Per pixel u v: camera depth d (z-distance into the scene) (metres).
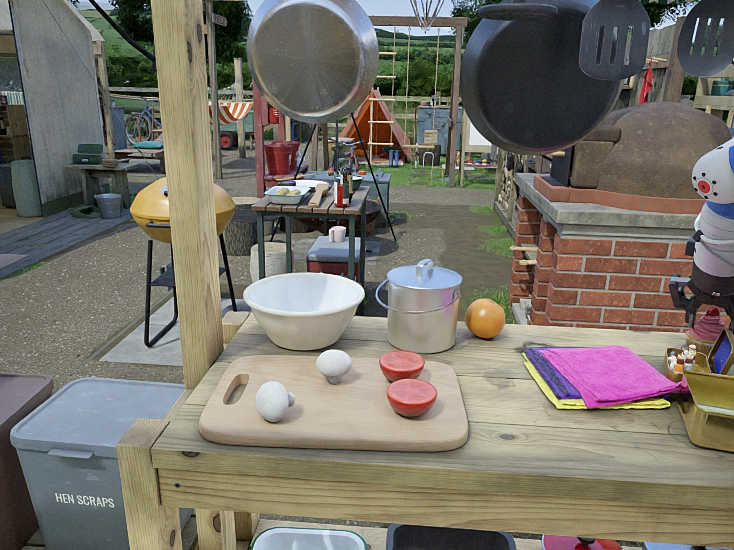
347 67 0.830
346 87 0.843
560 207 2.387
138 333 3.017
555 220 2.368
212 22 7.253
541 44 0.792
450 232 5.311
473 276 4.084
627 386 0.811
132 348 2.846
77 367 2.654
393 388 0.744
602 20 0.700
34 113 5.204
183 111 0.774
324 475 0.683
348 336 1.011
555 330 1.059
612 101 0.822
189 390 0.900
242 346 0.962
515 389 0.847
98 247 4.551
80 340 2.928
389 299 0.965
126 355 2.773
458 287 0.947
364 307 3.461
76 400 1.035
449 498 0.694
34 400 1.039
